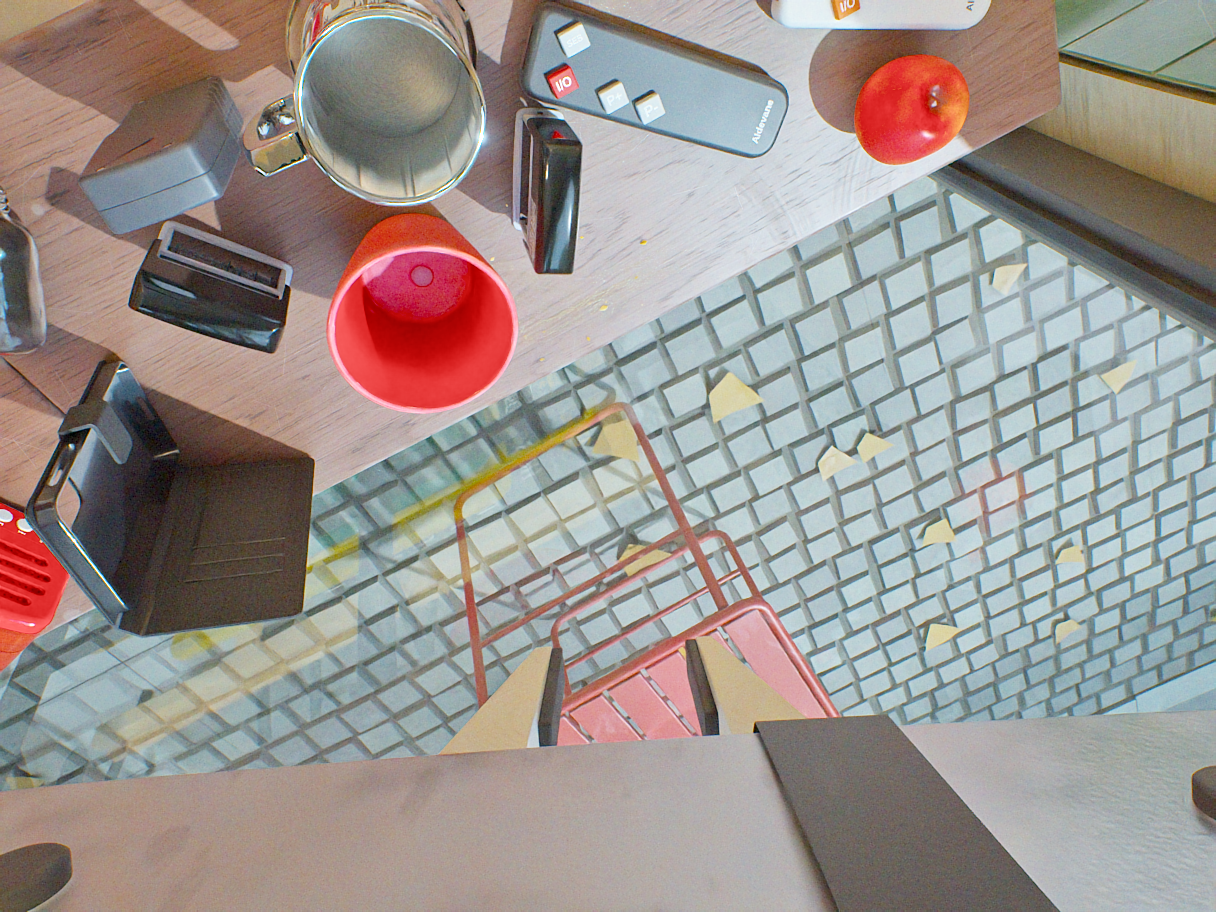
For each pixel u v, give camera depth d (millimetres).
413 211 563
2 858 61
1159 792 63
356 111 504
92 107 493
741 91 550
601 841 60
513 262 597
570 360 650
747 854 58
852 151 610
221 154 424
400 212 562
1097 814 60
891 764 66
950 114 549
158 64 489
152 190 396
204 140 407
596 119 558
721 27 545
